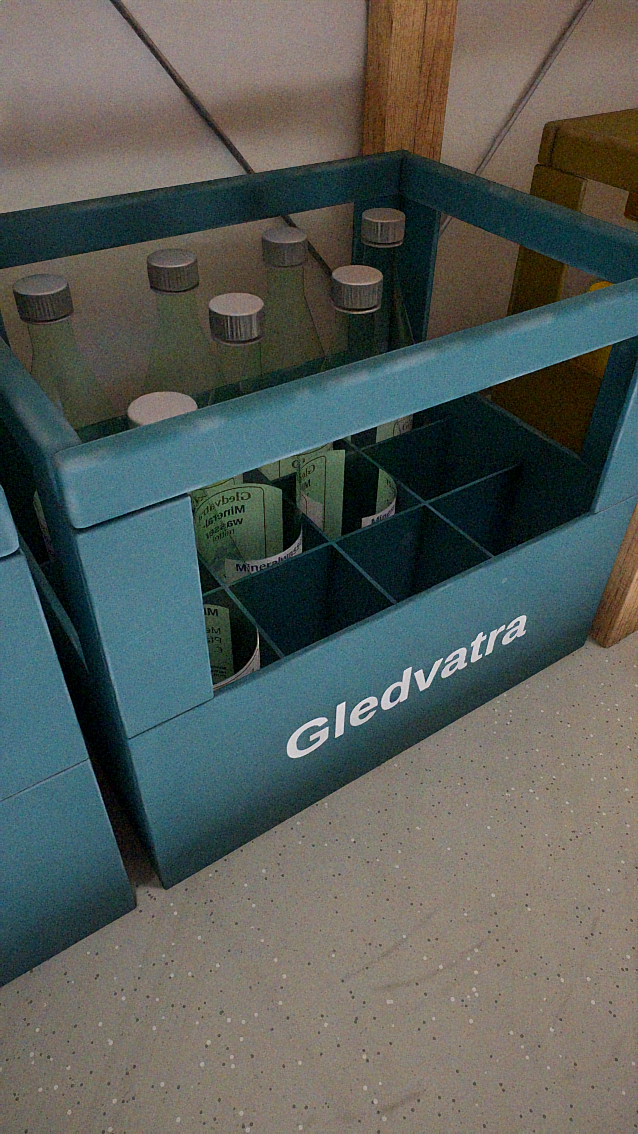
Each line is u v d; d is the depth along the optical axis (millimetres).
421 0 605
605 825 530
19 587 291
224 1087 410
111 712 394
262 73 610
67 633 435
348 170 591
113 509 295
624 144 565
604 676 631
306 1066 418
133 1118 399
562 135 604
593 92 813
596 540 550
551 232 513
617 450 492
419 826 527
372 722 516
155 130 589
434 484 727
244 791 473
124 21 537
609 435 545
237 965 457
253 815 497
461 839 520
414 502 597
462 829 526
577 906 487
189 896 488
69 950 462
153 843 450
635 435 494
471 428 669
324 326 789
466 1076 416
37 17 508
